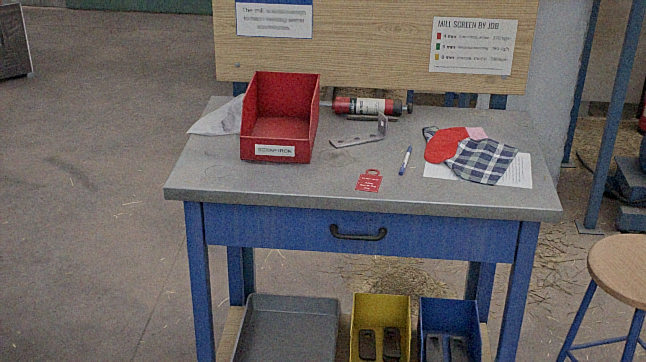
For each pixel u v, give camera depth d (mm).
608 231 3079
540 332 2545
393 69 1997
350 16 1937
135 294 2690
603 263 1952
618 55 3840
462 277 2803
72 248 2928
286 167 1728
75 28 5163
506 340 1821
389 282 2663
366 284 2755
